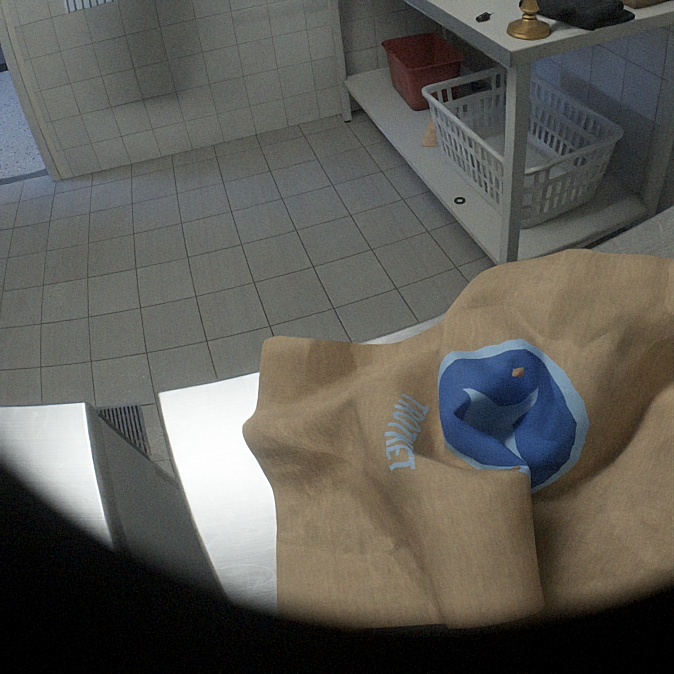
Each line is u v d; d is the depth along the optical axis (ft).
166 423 0.919
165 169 7.128
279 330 4.647
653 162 4.886
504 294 0.914
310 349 1.133
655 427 0.706
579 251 0.932
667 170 5.037
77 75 6.399
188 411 0.966
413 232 5.996
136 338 4.329
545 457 0.694
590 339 0.765
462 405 0.734
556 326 0.803
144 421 3.410
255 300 5.000
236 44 7.342
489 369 0.831
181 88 7.193
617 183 5.473
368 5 8.014
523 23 3.536
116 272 5.177
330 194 6.666
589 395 0.713
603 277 0.861
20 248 5.261
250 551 0.629
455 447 0.703
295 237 5.926
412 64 7.791
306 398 1.039
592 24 3.524
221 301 4.950
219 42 7.216
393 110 7.112
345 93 8.032
